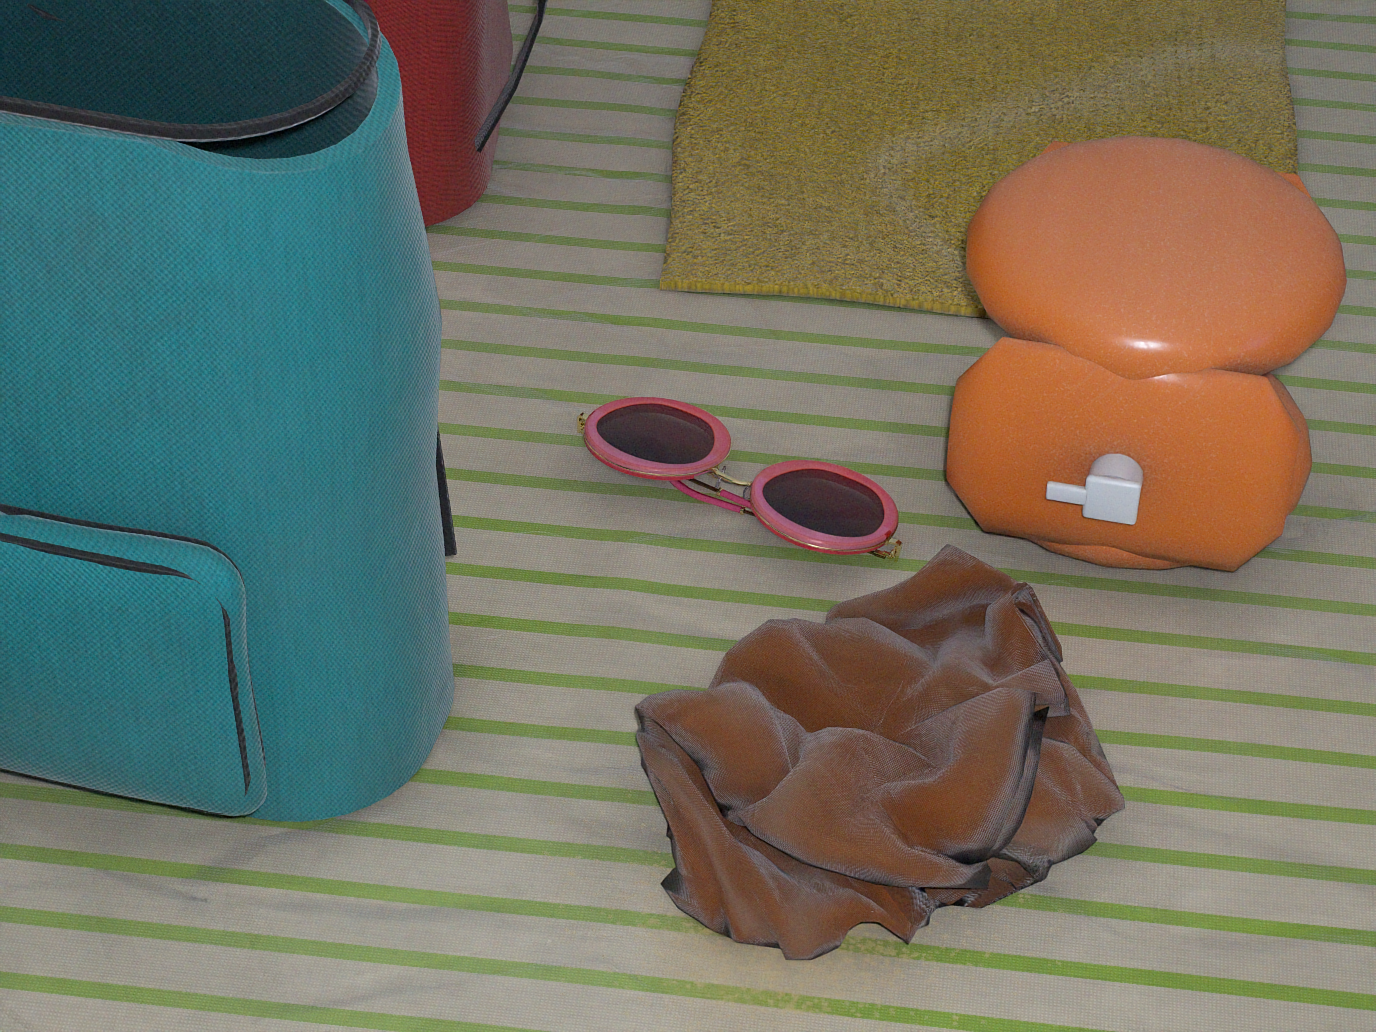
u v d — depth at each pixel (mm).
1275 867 1075
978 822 1039
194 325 947
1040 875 1059
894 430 1273
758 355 1314
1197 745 1123
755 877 1036
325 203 933
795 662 1100
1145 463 1138
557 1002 1018
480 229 1389
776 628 1108
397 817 1088
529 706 1135
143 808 1090
